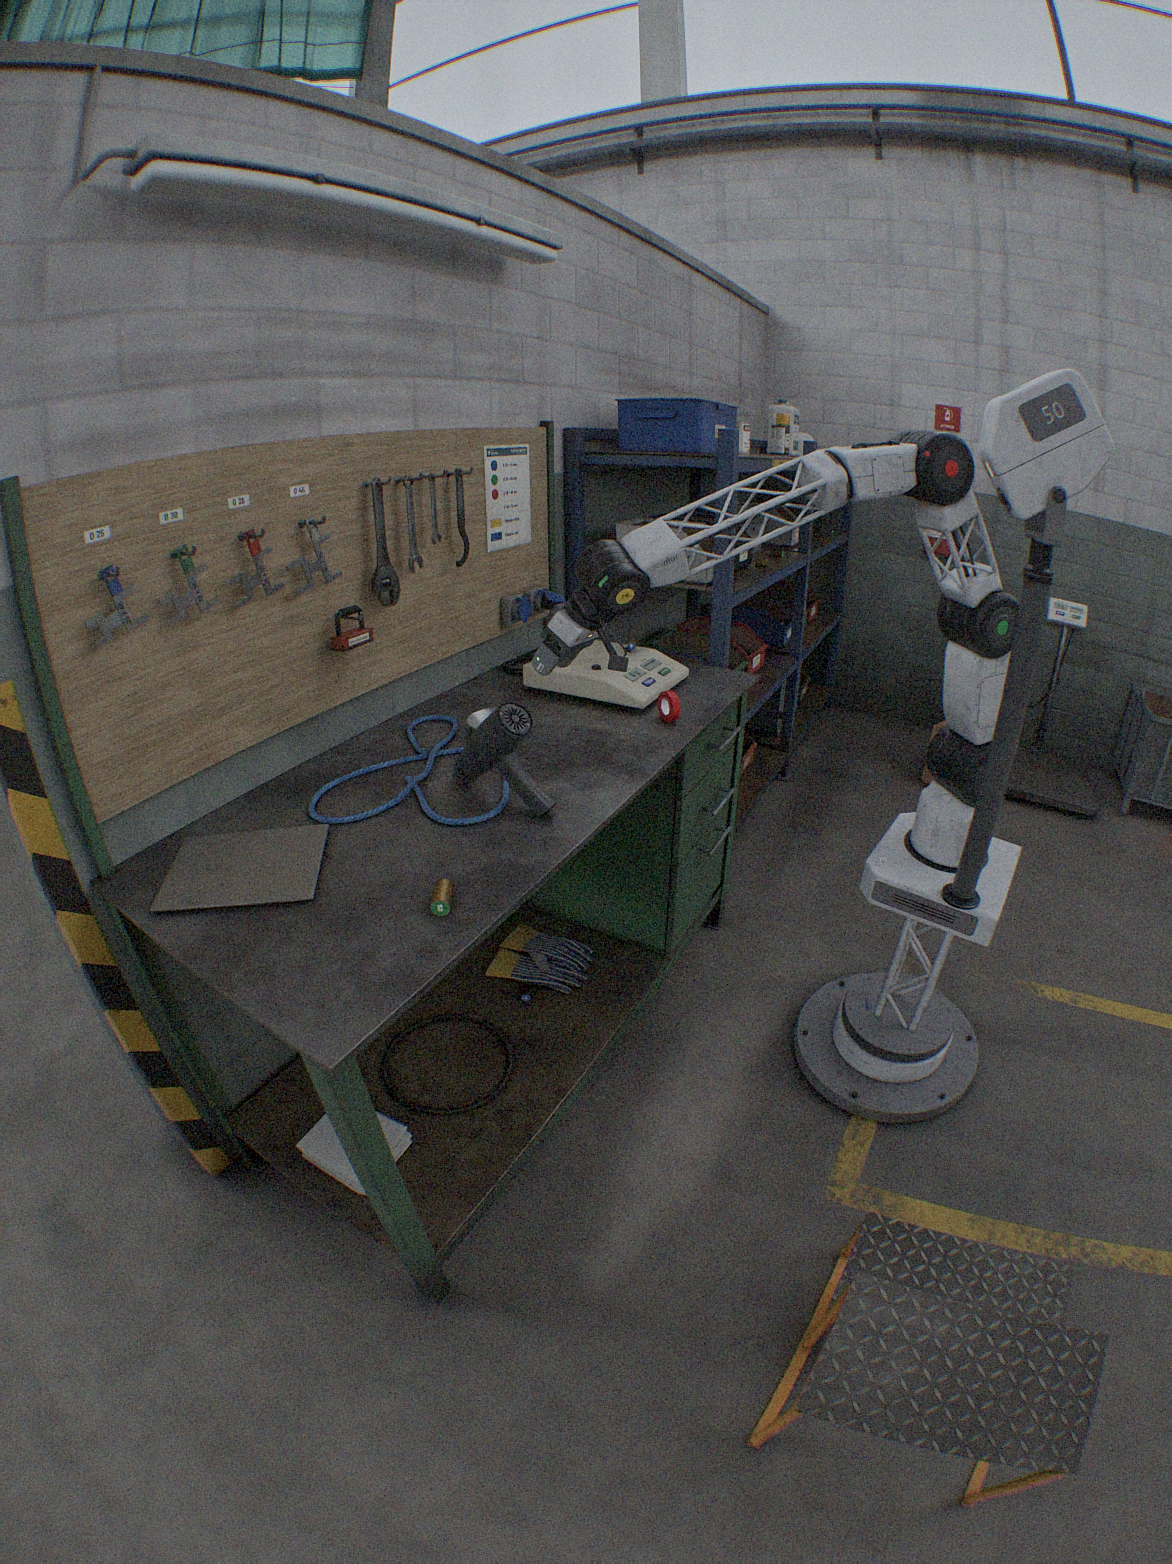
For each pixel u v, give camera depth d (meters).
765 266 3.232
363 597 1.490
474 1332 1.120
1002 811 3.019
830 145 2.660
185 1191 1.341
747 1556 0.643
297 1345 1.036
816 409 3.508
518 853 1.159
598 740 1.562
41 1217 1.152
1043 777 3.180
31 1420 0.655
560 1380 1.026
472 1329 1.126
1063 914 2.294
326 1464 0.796
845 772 3.396
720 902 2.303
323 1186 1.257
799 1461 0.823
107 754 1.024
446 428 1.562
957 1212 1.304
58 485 0.813
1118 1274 1.025
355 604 1.475
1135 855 2.616
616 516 2.456
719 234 3.251
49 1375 0.779
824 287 3.139
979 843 1.252
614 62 2.943
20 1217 1.129
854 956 2.188
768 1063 1.806
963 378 3.009
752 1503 0.751
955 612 1.230
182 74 0.616
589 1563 0.651
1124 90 1.606
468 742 1.281
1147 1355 0.803
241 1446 0.788
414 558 1.544
